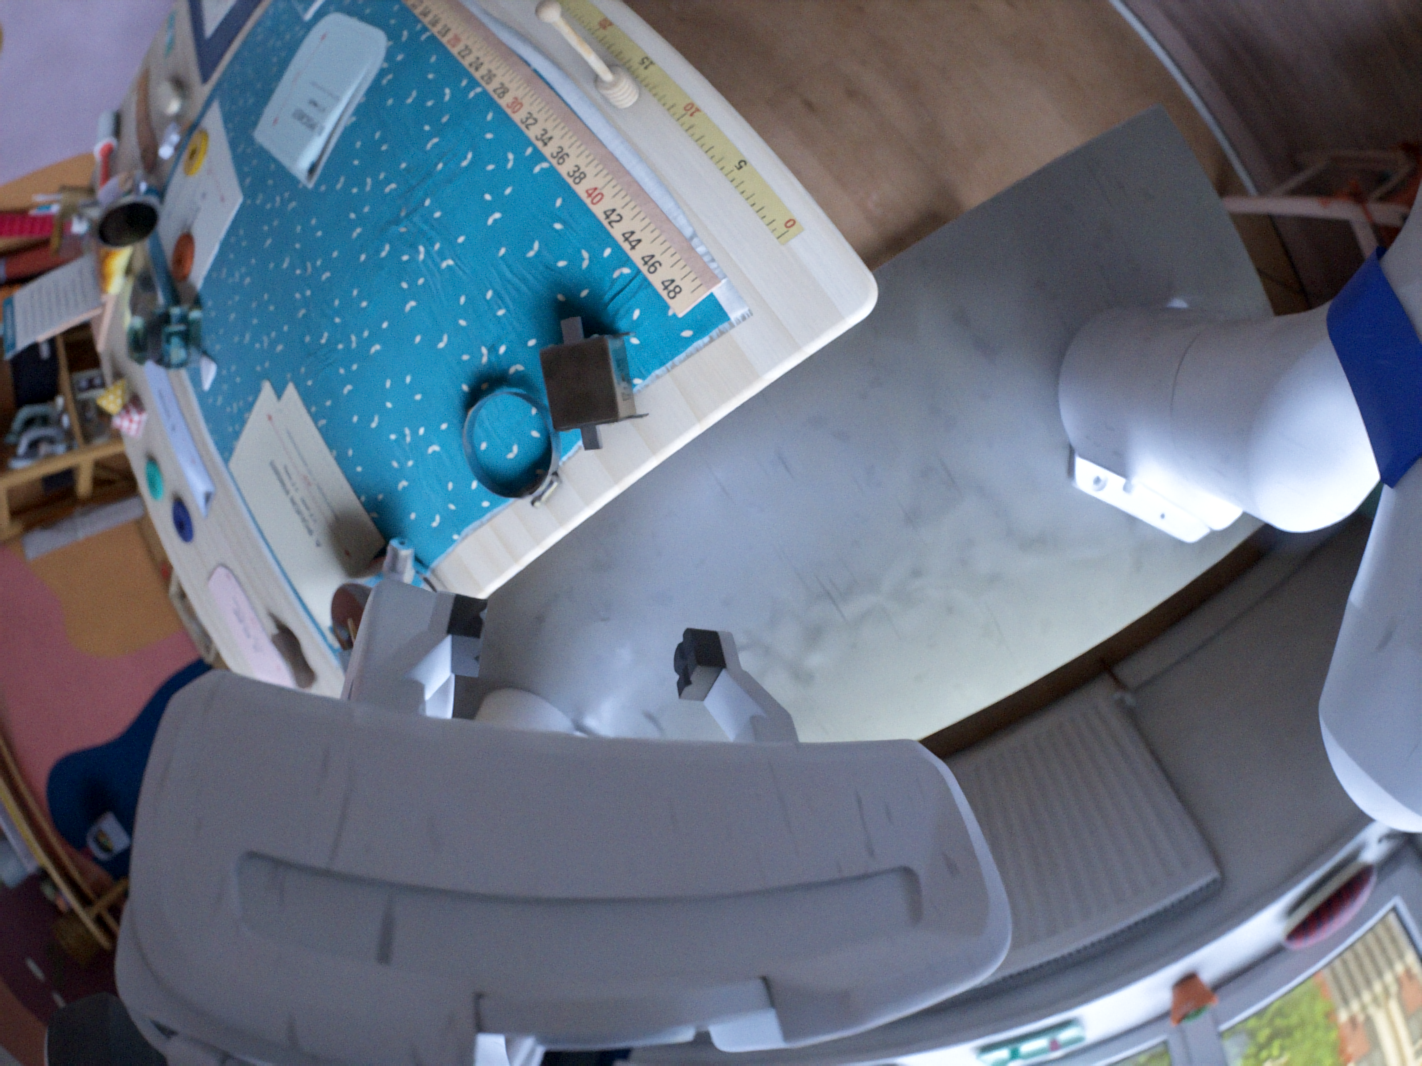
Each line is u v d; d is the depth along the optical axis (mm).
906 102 930
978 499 407
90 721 843
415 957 62
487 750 98
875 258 1057
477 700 589
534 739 105
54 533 855
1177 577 381
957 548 422
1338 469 132
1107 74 774
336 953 56
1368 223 377
